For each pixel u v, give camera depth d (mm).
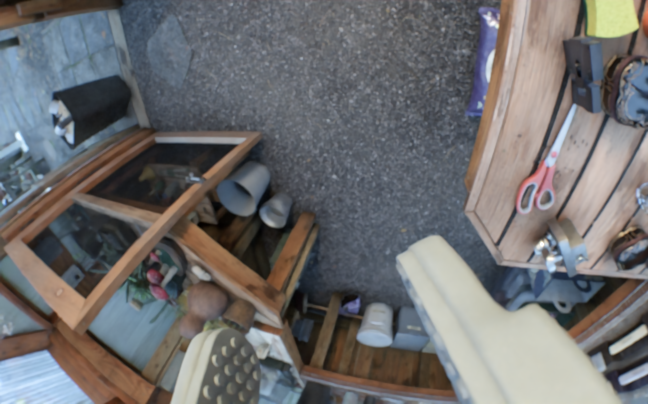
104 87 1218
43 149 2444
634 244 275
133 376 822
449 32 812
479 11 692
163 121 1504
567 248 295
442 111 1028
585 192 304
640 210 272
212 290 918
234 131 1376
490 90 345
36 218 825
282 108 1244
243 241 1579
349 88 1094
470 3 715
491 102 343
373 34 910
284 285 1230
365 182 1387
